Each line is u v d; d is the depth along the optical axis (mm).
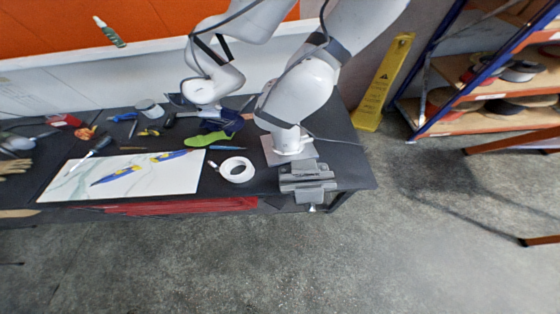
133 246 1387
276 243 1290
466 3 1052
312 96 308
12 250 1475
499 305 986
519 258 1093
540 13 794
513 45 830
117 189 670
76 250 1418
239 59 756
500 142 1267
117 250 1383
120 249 1385
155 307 1148
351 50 291
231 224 1404
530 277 1038
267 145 695
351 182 587
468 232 1201
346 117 760
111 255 1366
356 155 645
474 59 1330
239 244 1313
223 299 1134
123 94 911
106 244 1419
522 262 1081
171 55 730
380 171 1528
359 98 1814
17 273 1364
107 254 1374
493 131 1535
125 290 1221
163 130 791
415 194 1384
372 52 1363
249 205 937
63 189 698
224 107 844
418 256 1154
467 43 1323
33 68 763
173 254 1322
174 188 645
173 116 862
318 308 1060
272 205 1251
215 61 389
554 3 693
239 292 1146
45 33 827
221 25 285
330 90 308
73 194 679
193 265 1265
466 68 1279
